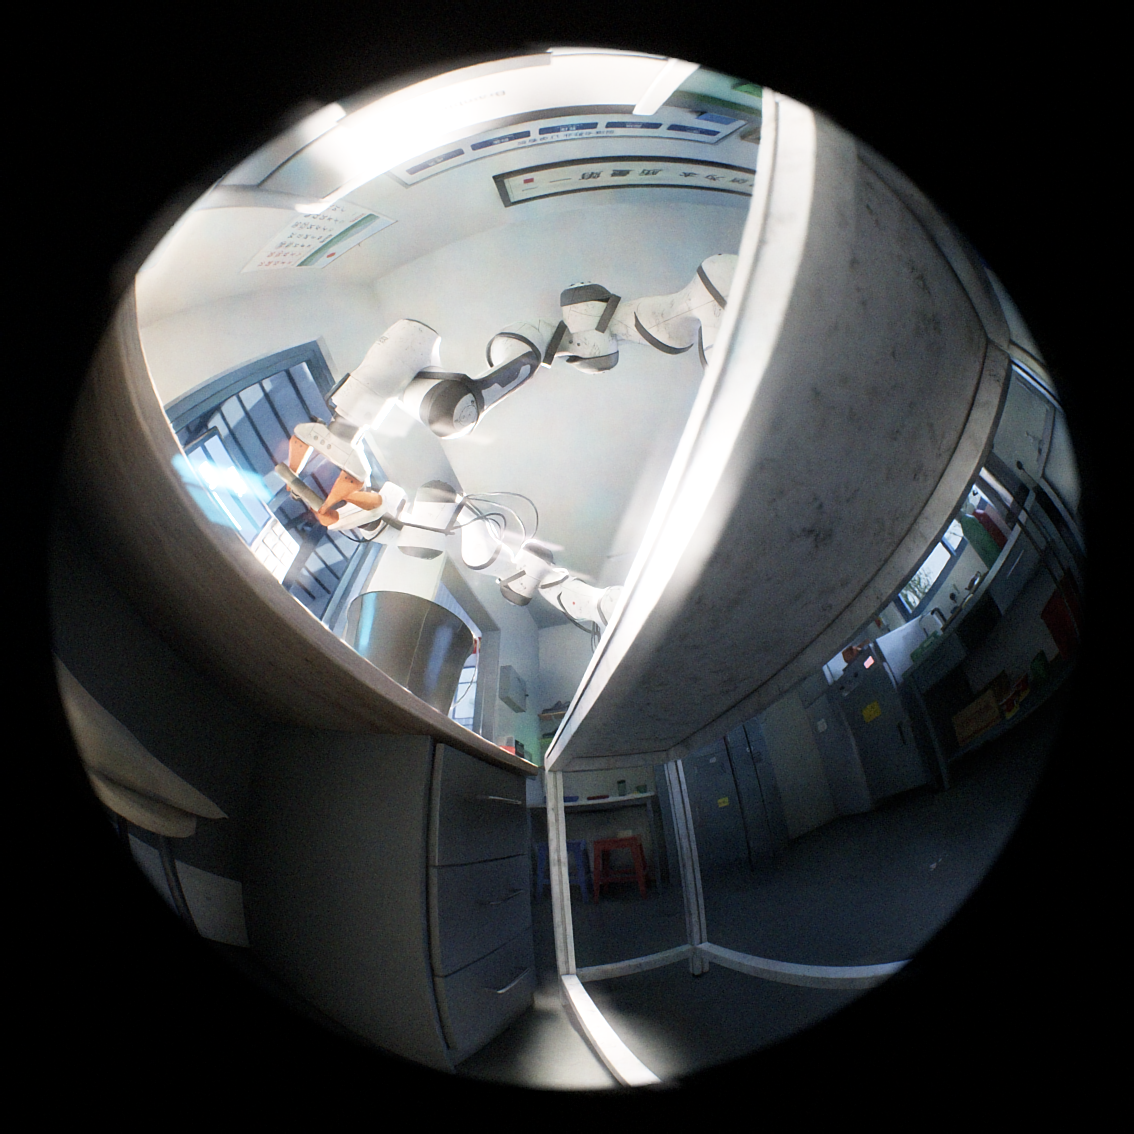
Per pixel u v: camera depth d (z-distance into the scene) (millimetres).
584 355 586
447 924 236
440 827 345
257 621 214
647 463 2238
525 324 511
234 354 452
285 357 715
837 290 74
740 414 135
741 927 496
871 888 280
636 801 1715
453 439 2008
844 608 347
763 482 160
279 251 321
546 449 2126
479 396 427
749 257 96
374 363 333
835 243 54
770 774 1665
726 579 278
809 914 367
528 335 505
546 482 2316
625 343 1578
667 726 617
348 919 196
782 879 797
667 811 1726
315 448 369
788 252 71
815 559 267
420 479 1690
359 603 576
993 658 513
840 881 465
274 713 453
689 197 796
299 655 258
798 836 1465
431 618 597
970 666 706
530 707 2713
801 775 1826
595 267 1266
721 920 615
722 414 151
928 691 891
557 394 1848
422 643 561
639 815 2053
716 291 311
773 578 282
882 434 163
